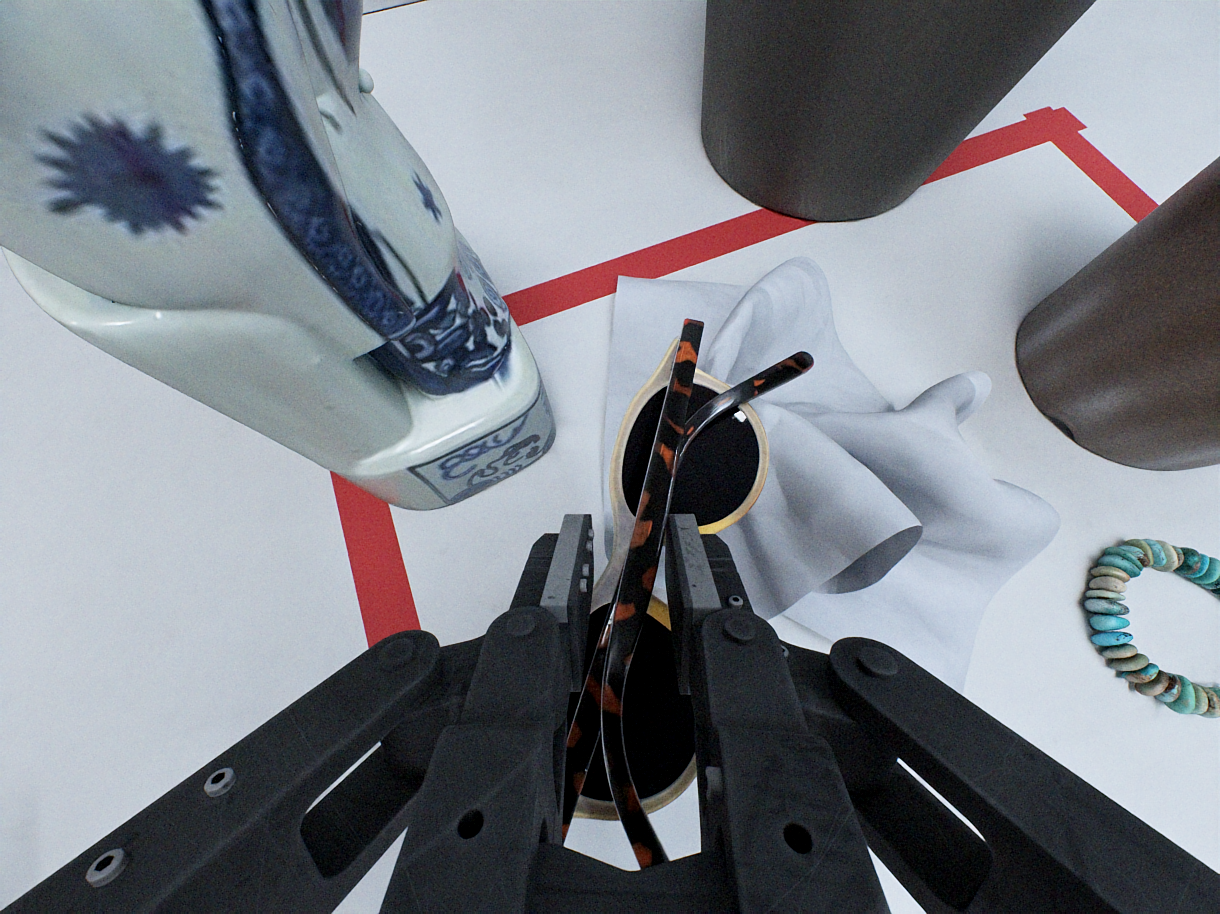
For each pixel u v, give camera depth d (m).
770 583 0.165
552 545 0.103
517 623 0.070
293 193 0.084
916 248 0.283
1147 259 0.189
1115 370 0.204
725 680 0.060
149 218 0.075
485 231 0.289
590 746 0.094
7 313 0.268
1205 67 0.342
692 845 0.180
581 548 0.094
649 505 0.103
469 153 0.312
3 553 0.220
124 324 0.090
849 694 0.059
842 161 0.248
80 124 0.062
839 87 0.216
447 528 0.224
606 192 0.300
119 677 0.201
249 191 0.080
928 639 0.193
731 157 0.282
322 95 0.091
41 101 0.059
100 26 0.056
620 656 0.091
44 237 0.072
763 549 0.159
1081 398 0.222
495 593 0.213
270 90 0.072
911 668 0.061
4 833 0.182
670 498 0.104
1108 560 0.209
